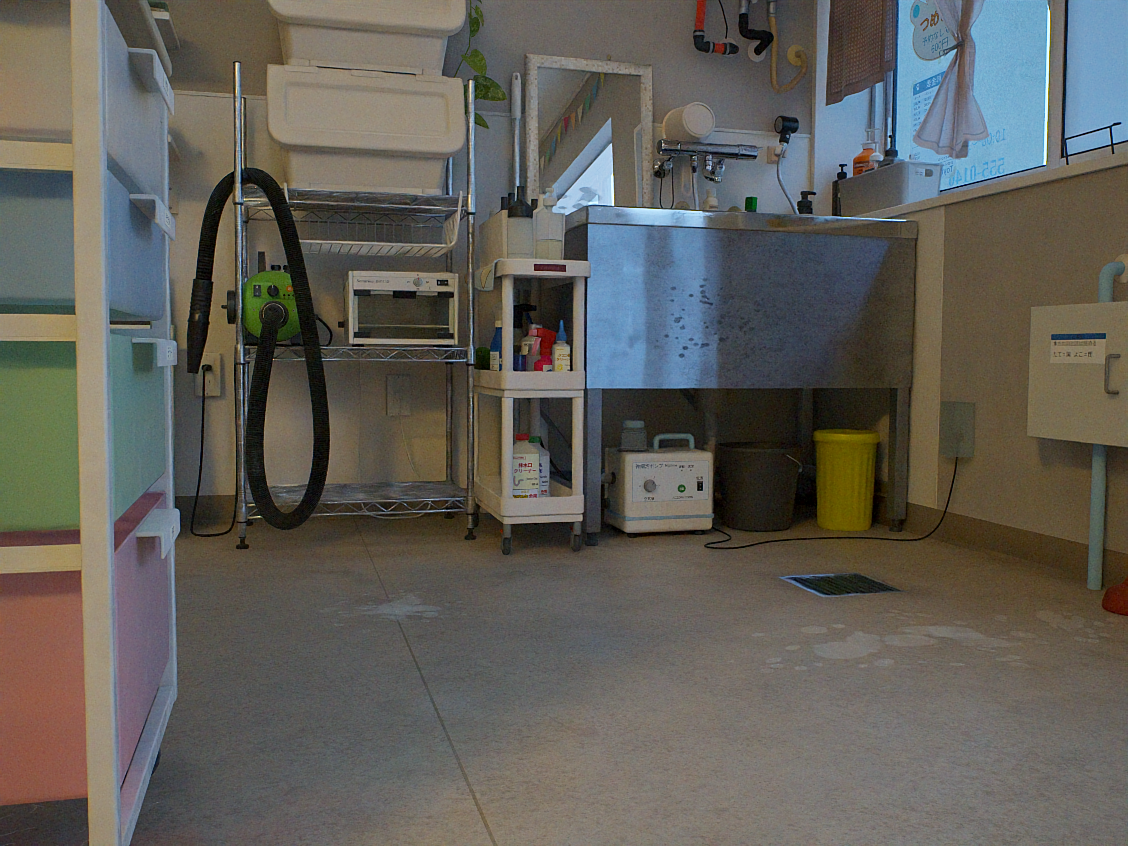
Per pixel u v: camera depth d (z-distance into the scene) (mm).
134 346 879
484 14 3001
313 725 1315
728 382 2642
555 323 2822
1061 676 1535
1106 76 2389
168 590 1138
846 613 1924
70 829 1018
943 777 1162
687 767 1189
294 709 1374
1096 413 2023
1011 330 2420
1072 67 2492
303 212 2898
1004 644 1707
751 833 1024
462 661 1597
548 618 1863
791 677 1527
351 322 2605
